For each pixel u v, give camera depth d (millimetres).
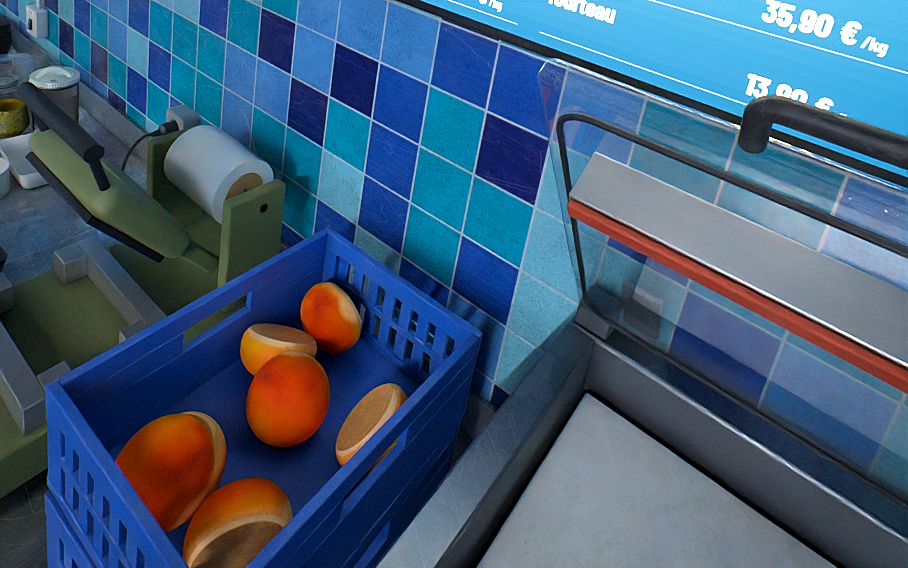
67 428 592
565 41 690
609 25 655
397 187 996
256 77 1201
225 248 968
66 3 1733
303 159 1140
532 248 847
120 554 551
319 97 1090
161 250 878
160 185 1113
